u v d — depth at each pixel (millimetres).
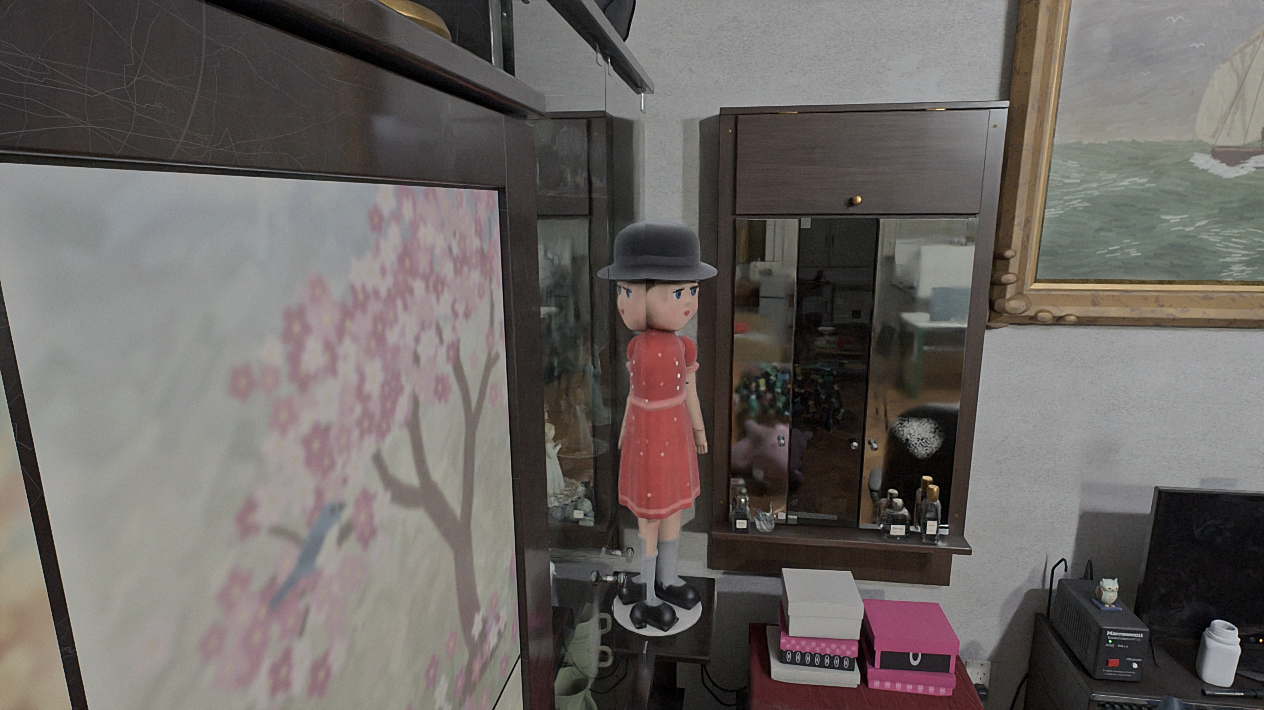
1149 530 1437
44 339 167
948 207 1428
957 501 1571
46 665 170
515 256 495
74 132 167
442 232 388
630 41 1549
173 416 206
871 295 1548
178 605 210
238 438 233
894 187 1435
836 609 1430
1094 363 1552
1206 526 1407
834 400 1602
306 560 272
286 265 256
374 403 320
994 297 1514
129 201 189
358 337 305
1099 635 1412
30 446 165
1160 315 1458
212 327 220
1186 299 1463
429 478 380
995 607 1708
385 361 329
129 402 191
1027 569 1675
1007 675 1741
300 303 264
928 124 1400
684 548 1796
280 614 257
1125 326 1526
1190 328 1508
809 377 1640
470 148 408
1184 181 1433
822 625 1444
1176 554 1428
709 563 1795
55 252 169
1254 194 1420
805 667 1461
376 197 317
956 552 1533
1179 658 1504
